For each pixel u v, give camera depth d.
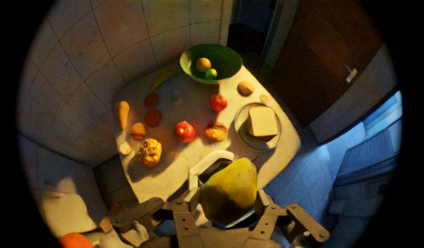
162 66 0.618
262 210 0.078
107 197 0.789
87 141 0.601
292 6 0.517
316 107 0.926
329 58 0.521
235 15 1.495
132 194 0.878
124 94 0.513
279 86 1.356
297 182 0.958
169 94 0.513
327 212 0.620
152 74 0.565
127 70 0.494
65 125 0.335
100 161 0.921
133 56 0.454
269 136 0.403
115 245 0.132
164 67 0.586
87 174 0.671
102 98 0.497
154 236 0.339
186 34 0.518
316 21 0.405
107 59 0.360
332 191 0.780
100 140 0.718
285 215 0.058
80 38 0.158
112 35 0.285
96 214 0.427
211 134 0.432
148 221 0.057
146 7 0.275
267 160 0.407
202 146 0.426
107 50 0.324
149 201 0.075
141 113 0.472
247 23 1.700
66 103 0.281
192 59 0.556
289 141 0.437
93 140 0.652
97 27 0.193
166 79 0.549
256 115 0.423
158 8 0.311
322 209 0.686
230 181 0.108
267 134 0.394
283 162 0.401
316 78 0.787
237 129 0.438
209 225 0.492
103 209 0.582
